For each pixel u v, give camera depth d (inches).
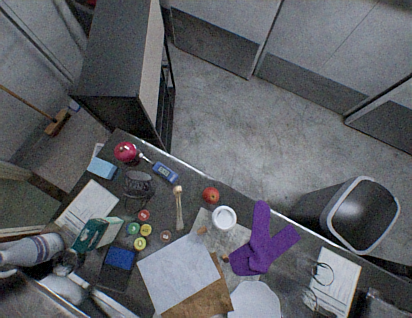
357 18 44.17
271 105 71.33
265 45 61.16
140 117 34.13
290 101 71.79
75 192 27.55
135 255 24.87
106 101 29.34
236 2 50.82
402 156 66.42
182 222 26.45
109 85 29.46
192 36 68.24
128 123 36.68
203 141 67.54
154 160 28.83
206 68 75.42
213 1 53.63
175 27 68.50
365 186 40.44
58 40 57.33
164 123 55.11
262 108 70.99
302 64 60.74
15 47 48.98
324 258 25.29
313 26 49.99
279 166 65.32
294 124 69.37
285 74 67.04
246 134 68.30
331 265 25.08
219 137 67.96
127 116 33.91
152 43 35.70
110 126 38.28
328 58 55.17
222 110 70.71
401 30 42.23
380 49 47.16
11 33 46.97
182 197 27.45
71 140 67.44
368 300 23.33
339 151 66.80
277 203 62.14
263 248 25.53
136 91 29.19
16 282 20.28
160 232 26.21
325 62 56.63
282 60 62.89
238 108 70.95
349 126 69.26
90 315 20.63
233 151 66.64
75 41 62.05
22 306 18.14
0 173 54.62
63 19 55.80
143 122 36.06
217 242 25.88
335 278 24.69
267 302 23.82
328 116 70.26
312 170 65.01
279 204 62.06
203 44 68.94
